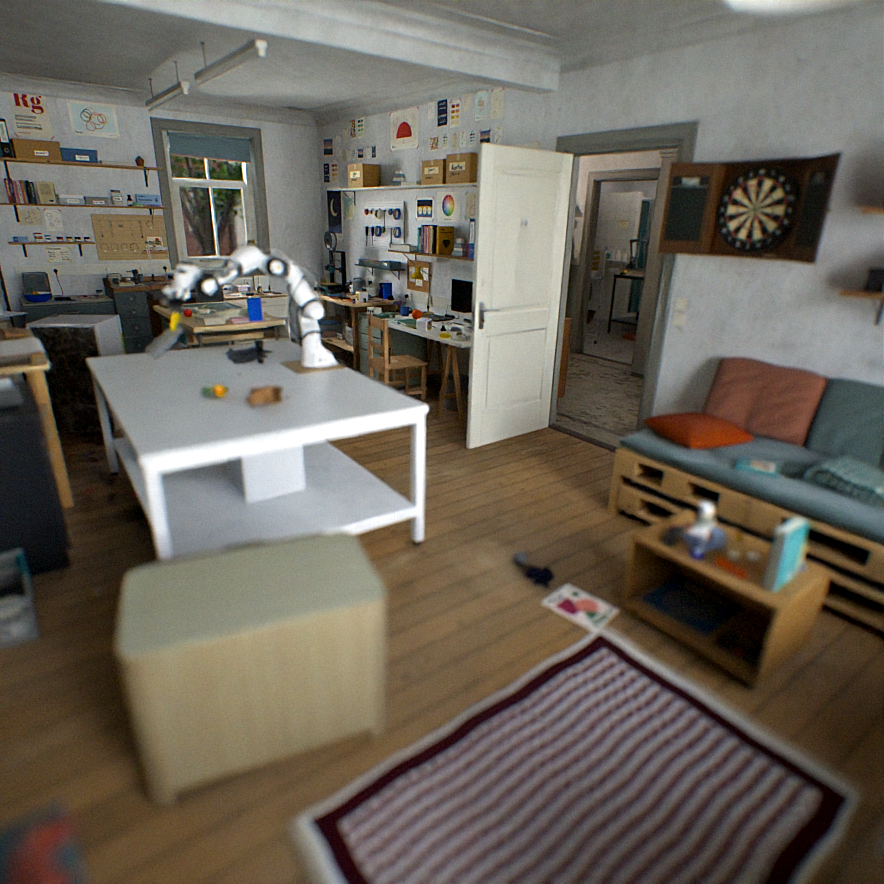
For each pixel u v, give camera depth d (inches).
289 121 273.79
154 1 108.31
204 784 72.22
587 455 176.23
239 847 65.17
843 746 79.73
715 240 141.10
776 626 82.83
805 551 110.62
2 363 122.24
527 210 164.41
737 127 132.61
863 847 66.81
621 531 133.55
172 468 91.79
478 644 97.07
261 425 102.57
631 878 62.78
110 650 93.73
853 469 108.51
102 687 86.46
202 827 67.18
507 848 65.46
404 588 111.18
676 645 97.98
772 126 126.95
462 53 147.89
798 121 122.90
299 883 61.81
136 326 241.50
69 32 154.02
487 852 65.00
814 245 116.93
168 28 148.52
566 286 185.97
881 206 114.60
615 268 381.45
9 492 105.17
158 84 215.29
